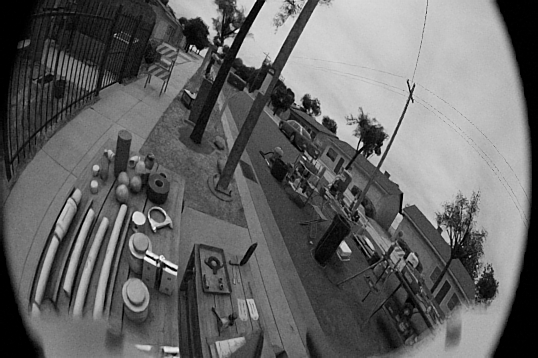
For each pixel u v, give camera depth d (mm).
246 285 1009
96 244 301
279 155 5578
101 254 315
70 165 876
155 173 707
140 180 572
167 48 3402
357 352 1538
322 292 2215
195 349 705
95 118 1523
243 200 2786
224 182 2504
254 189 3394
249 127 2289
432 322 1358
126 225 439
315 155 4164
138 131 2125
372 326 2125
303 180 5653
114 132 1698
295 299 1839
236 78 4137
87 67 2006
